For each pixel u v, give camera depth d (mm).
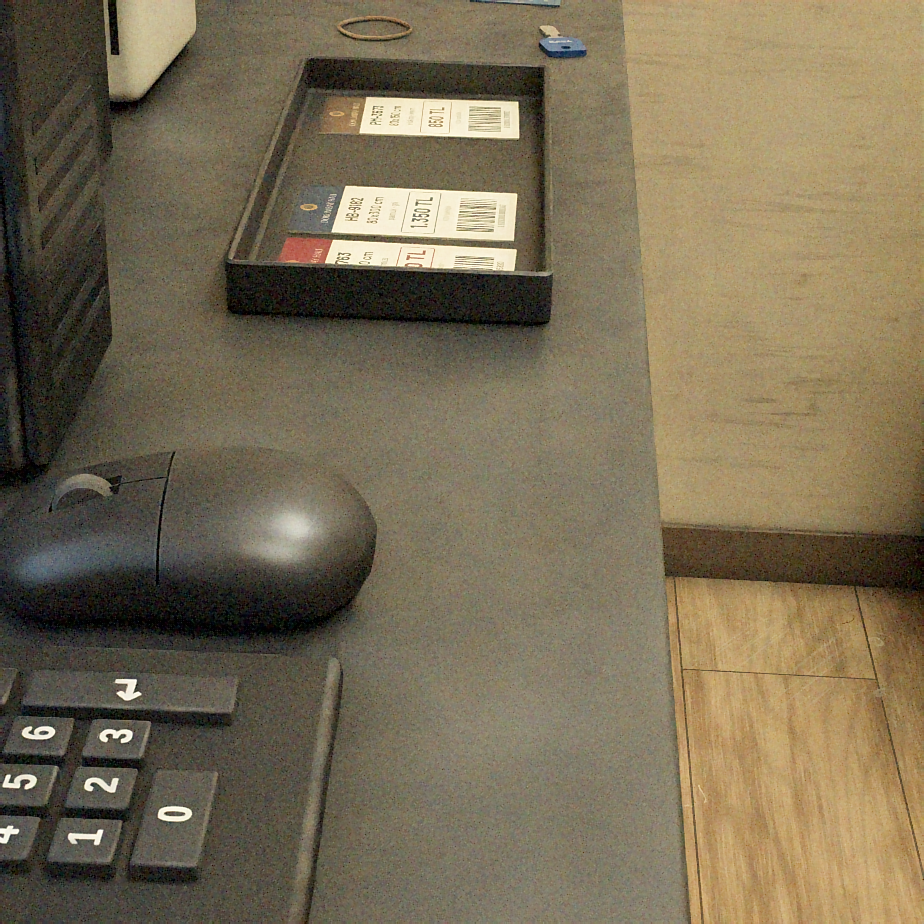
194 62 1010
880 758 1969
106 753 457
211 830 440
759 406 2164
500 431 649
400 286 719
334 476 554
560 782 481
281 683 492
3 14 531
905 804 1904
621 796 477
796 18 1950
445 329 721
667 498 2228
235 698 479
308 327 719
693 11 1952
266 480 539
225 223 809
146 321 719
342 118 920
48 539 529
